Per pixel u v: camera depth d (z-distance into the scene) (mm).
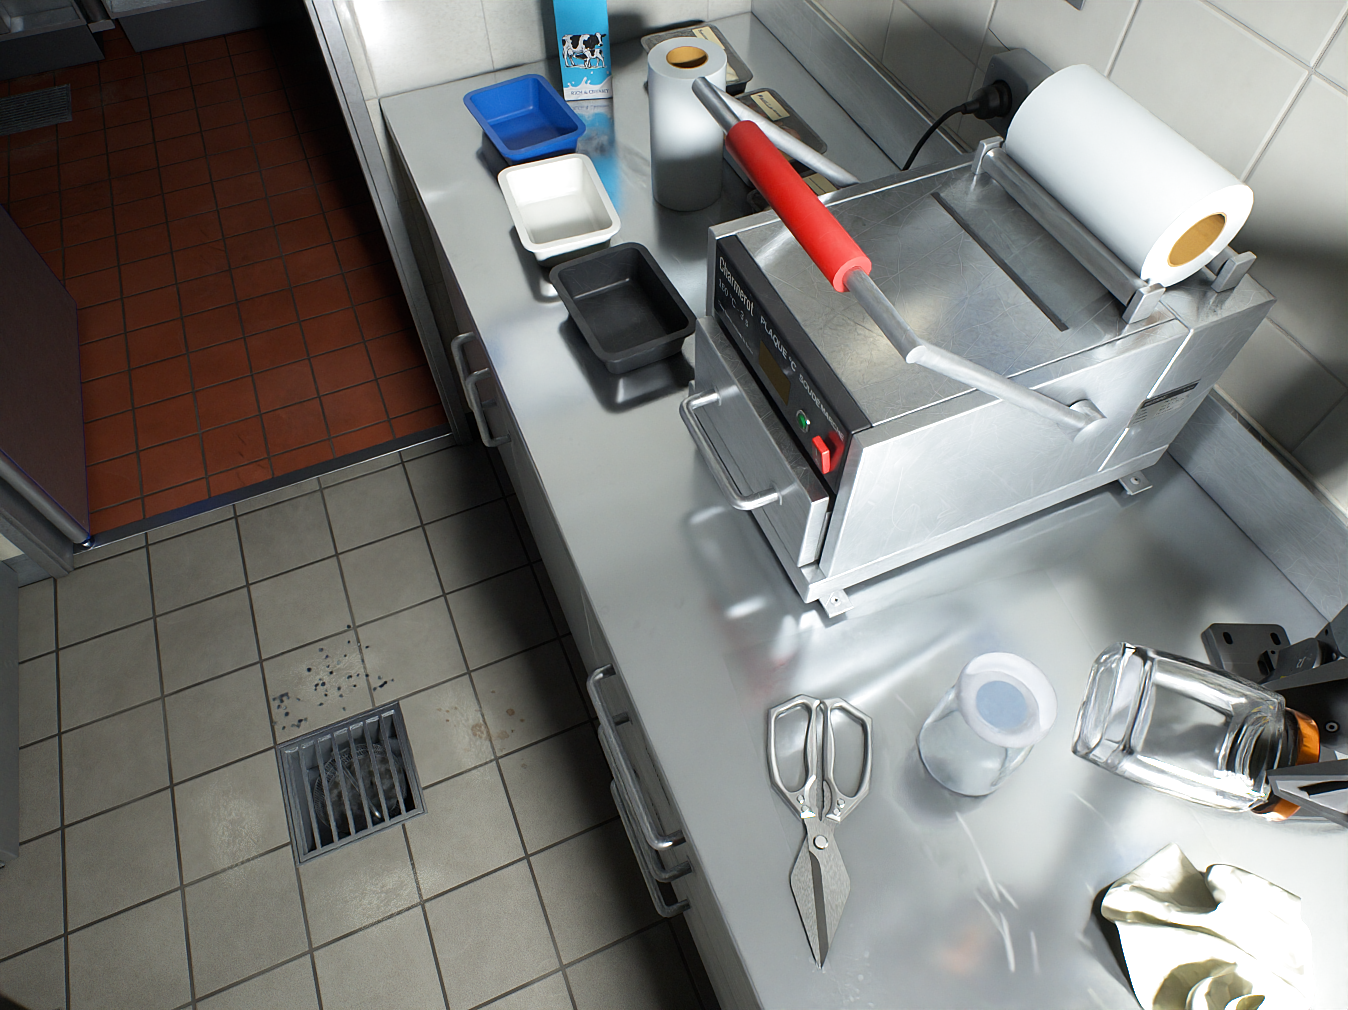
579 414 1059
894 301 789
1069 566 933
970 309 782
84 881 1611
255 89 3085
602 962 1528
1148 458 966
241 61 3189
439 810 1677
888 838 779
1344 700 500
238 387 2293
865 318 777
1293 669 753
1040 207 823
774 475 844
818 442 751
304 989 1509
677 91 1123
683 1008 1487
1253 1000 664
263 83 3106
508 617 1907
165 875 1616
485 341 1130
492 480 2115
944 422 713
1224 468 949
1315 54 738
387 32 1376
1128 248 754
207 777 1717
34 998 1505
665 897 1586
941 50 1171
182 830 1661
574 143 1321
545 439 1038
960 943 731
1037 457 842
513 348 1122
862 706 848
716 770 814
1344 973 715
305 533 2035
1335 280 785
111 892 1600
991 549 946
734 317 864
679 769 815
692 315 1082
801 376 759
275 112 3003
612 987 1506
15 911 1584
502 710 1788
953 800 797
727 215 1267
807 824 779
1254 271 855
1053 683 859
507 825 1660
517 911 1575
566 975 1517
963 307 784
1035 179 838
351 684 1823
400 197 1602
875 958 725
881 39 1284
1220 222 749
